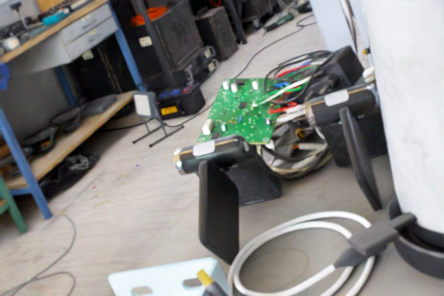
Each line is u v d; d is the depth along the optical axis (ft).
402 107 1.498
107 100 13.878
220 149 1.997
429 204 1.534
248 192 2.208
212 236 1.860
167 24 14.786
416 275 1.613
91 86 15.444
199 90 13.898
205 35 16.573
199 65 15.442
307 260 1.849
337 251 1.835
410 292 1.564
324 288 1.705
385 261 1.712
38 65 12.857
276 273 1.847
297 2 19.496
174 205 10.137
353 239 1.599
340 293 1.662
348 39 2.856
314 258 1.846
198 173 2.113
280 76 2.569
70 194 12.139
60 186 12.467
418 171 1.526
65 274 9.336
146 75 15.171
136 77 14.174
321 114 2.011
